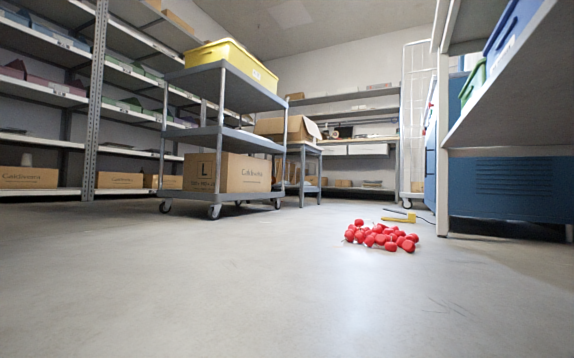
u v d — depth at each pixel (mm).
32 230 901
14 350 288
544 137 795
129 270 549
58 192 1822
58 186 2201
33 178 1779
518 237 1131
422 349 318
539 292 514
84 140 2384
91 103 2004
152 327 343
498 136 806
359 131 4209
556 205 997
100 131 2507
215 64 1301
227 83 1494
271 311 397
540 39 289
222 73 1284
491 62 645
